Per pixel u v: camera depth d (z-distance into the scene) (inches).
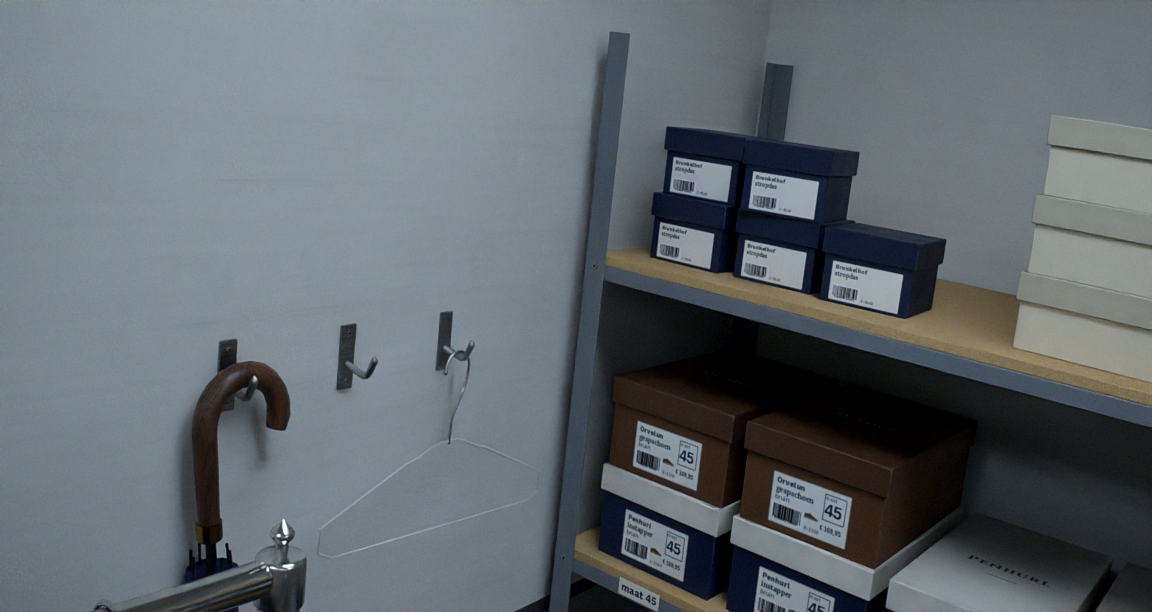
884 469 51.31
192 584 28.68
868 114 70.60
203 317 42.56
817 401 61.19
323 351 47.78
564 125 58.56
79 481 39.39
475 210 54.06
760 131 73.75
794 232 55.69
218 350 43.31
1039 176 64.22
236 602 29.48
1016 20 64.48
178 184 40.66
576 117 59.28
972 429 61.01
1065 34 62.77
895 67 69.30
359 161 47.52
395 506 53.22
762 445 55.28
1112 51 61.19
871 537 52.10
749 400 59.53
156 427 41.70
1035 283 47.72
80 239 37.88
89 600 40.48
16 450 37.15
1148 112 60.17
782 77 73.64
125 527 41.31
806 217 55.17
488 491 58.88
